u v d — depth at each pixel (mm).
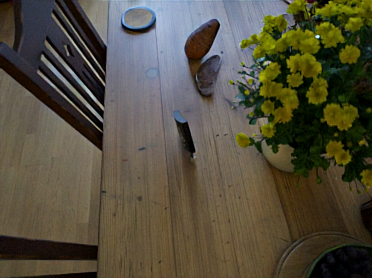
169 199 675
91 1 2289
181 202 671
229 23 986
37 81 556
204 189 685
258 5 1031
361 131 377
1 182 1516
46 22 632
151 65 897
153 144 752
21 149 1615
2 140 1649
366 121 484
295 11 449
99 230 644
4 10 2264
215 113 797
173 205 668
